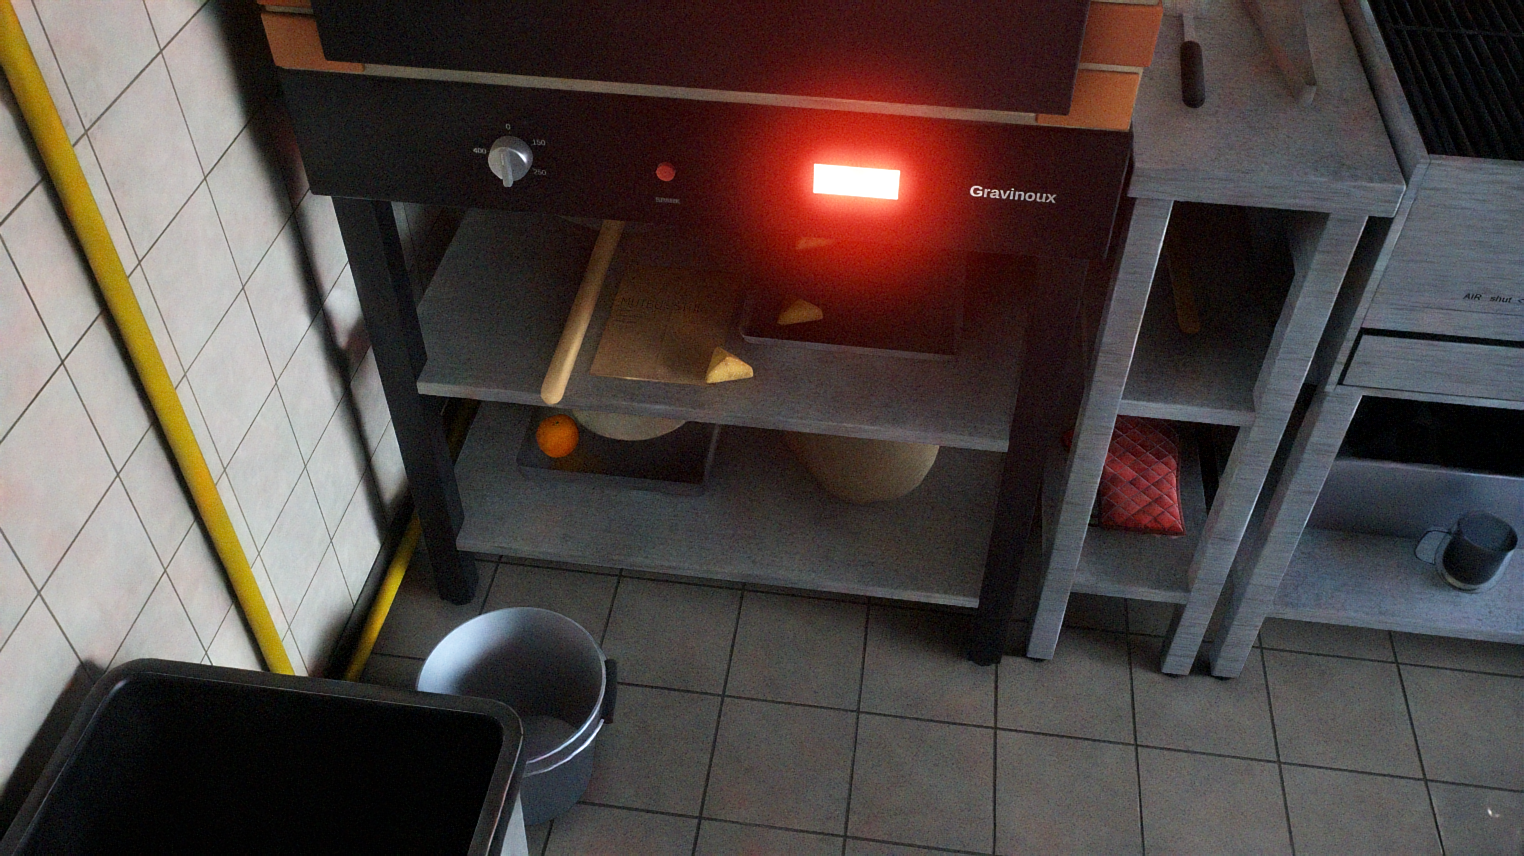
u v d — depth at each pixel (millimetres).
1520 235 1372
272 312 1606
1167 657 1947
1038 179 1371
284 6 1360
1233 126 1407
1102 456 1681
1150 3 1230
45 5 1140
